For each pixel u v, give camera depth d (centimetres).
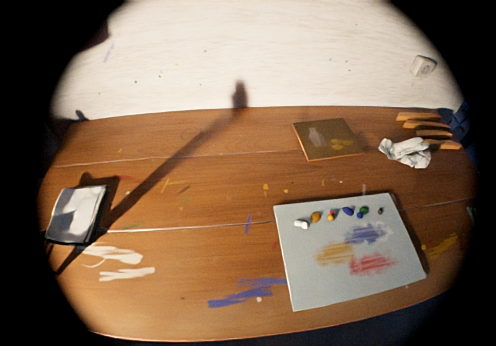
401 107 78.4
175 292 39.1
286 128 67.0
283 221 48.0
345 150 61.1
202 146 61.3
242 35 52.1
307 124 67.1
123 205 49.4
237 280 41.0
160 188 52.6
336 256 43.7
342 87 69.1
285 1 45.4
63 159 57.3
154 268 41.5
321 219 48.5
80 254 41.7
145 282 39.7
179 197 51.3
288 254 43.7
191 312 37.2
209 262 42.8
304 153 61.0
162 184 53.3
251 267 42.5
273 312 37.8
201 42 52.5
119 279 39.6
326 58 59.6
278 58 58.8
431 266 42.7
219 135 64.2
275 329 36.1
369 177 56.8
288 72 63.0
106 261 41.5
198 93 66.3
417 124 68.9
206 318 36.8
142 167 56.3
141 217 47.8
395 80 67.1
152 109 69.3
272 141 63.4
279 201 51.6
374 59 60.2
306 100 73.0
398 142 65.7
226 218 48.6
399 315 101.5
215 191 52.7
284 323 36.7
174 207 49.7
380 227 47.7
